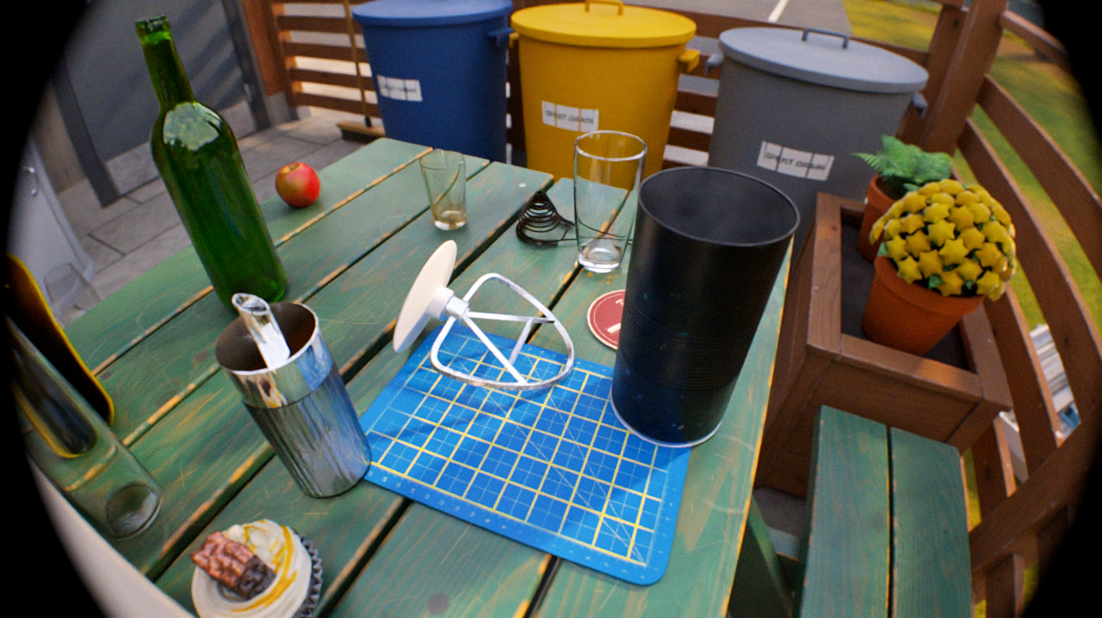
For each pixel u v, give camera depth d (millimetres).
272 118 2947
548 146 1674
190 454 373
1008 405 738
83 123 1946
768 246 272
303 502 349
